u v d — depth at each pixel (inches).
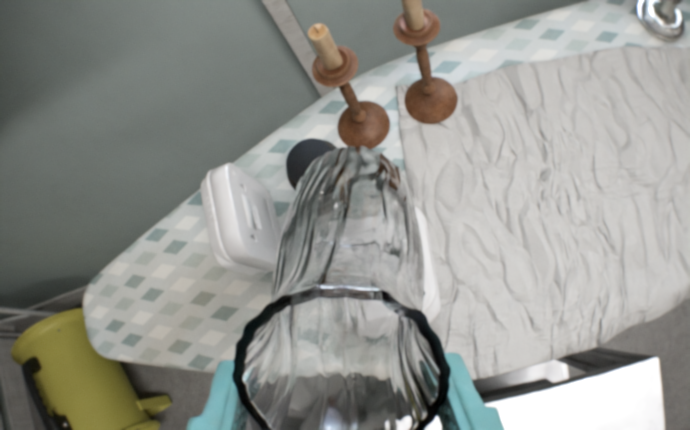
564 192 18.16
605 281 17.02
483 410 5.29
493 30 20.45
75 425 43.18
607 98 18.47
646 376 20.70
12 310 44.61
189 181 38.98
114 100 25.33
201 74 26.05
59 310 64.50
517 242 18.22
